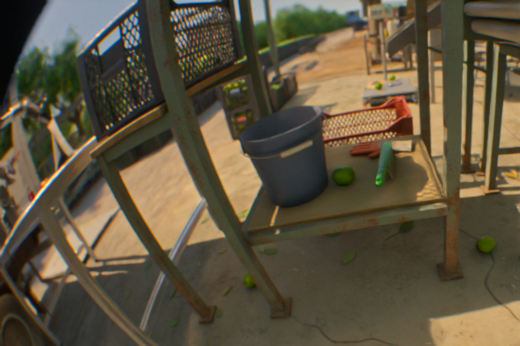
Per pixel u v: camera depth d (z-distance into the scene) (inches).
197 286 38.60
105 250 44.90
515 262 42.50
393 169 36.05
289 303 36.82
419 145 41.69
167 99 14.91
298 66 212.36
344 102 106.17
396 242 46.19
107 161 14.99
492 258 43.24
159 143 102.01
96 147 13.73
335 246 45.74
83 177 84.19
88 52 7.06
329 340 33.37
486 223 49.13
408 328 34.89
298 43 373.64
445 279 40.06
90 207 68.13
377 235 47.48
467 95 50.27
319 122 28.65
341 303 37.61
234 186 62.37
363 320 35.70
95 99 11.06
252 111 83.10
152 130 16.01
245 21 26.44
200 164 19.94
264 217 30.24
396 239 46.69
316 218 29.96
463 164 60.83
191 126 17.92
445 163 29.20
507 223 49.04
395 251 44.73
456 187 31.05
